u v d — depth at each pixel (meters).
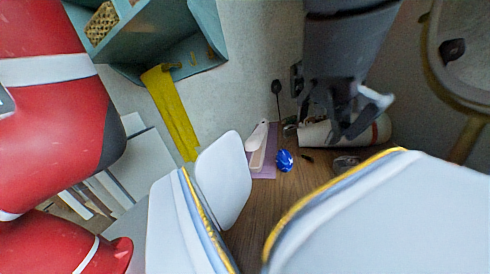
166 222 0.059
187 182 0.084
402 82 0.269
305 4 0.099
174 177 0.093
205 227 0.058
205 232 0.055
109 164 0.234
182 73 0.657
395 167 0.053
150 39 0.474
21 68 0.123
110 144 0.219
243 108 0.657
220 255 0.050
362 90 0.118
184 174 0.095
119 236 0.368
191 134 0.785
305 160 0.305
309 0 0.092
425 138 0.229
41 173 0.149
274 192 0.247
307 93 0.175
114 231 0.389
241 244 0.180
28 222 0.177
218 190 0.165
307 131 0.320
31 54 0.124
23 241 0.165
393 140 0.308
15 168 0.130
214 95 0.675
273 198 0.235
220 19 0.502
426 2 0.201
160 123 0.927
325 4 0.083
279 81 0.502
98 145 0.201
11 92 0.130
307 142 0.321
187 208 0.064
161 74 0.595
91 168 0.203
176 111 0.685
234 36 0.516
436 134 0.209
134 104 0.923
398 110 0.287
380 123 0.243
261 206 0.227
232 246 0.181
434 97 0.207
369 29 0.083
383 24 0.081
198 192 0.144
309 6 0.095
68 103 0.163
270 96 0.586
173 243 0.050
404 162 0.054
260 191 0.258
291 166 0.268
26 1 0.111
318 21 0.096
